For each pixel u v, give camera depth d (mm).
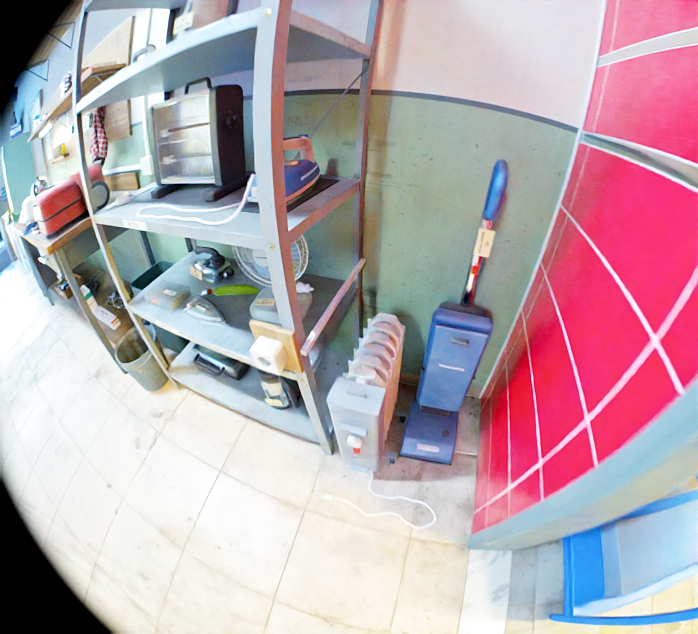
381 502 906
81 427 648
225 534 644
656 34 254
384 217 906
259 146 364
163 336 1164
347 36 441
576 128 646
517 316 1041
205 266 932
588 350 496
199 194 639
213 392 994
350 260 1022
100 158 766
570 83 575
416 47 587
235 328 787
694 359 230
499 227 866
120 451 694
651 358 311
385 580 655
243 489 816
